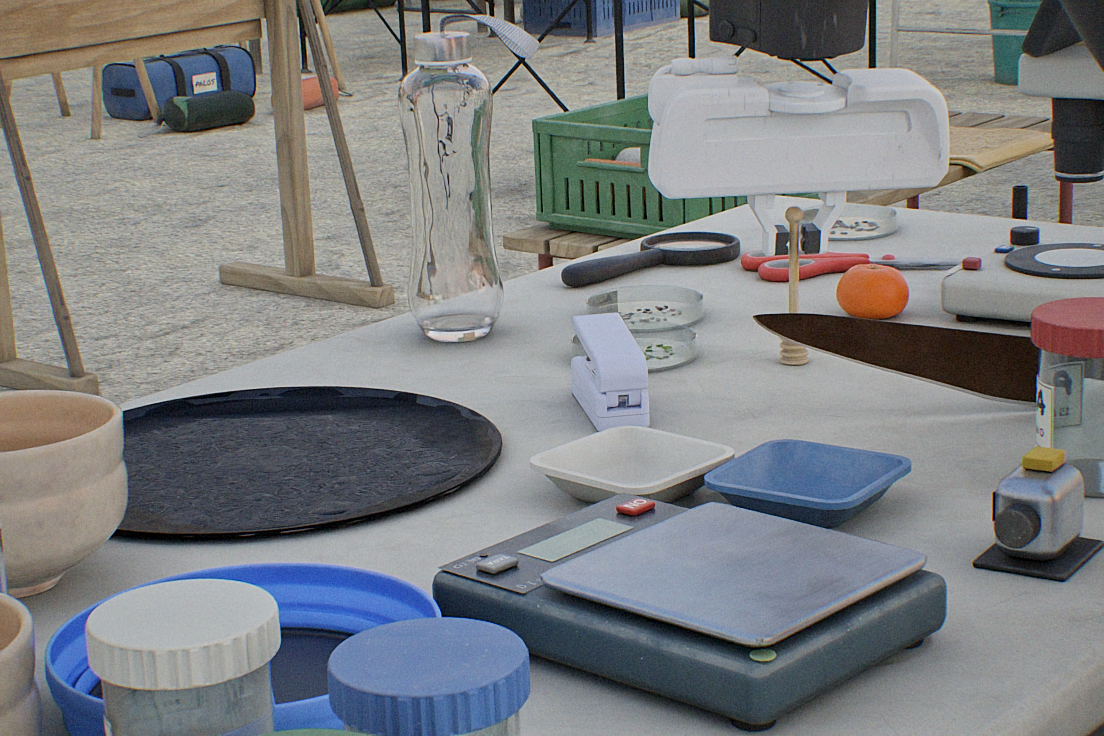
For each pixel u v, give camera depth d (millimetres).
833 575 1033
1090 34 873
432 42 1595
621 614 1024
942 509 1250
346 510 1286
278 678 1043
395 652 824
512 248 3418
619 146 3564
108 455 1158
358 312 4874
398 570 1192
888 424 1409
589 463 1318
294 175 4969
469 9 10598
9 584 1158
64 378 4273
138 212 6077
